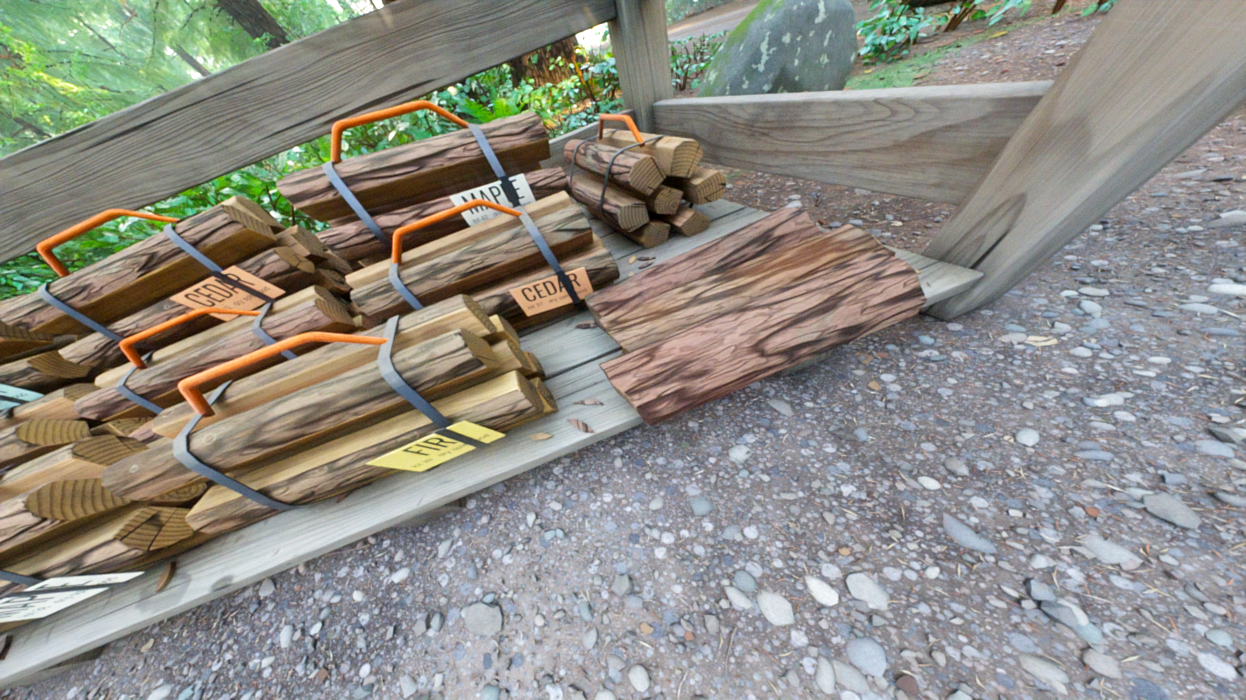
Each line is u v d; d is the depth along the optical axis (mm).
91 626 360
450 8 516
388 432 297
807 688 250
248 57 6615
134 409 421
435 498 351
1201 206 449
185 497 369
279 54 497
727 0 10395
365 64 534
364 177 394
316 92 541
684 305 377
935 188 368
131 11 8872
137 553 306
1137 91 220
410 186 422
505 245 392
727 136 577
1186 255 405
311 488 293
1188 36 196
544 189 446
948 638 249
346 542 365
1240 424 286
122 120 497
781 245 430
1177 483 271
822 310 319
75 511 288
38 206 540
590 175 726
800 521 325
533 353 479
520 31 563
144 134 516
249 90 515
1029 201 295
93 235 1552
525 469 368
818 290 330
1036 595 249
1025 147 277
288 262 433
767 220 445
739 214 594
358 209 403
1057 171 271
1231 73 194
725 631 286
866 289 321
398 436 287
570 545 371
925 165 363
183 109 508
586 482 417
